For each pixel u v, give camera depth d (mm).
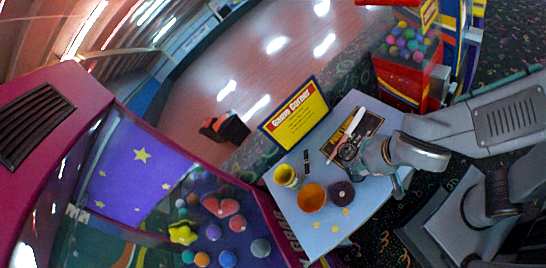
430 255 536
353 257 984
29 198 84
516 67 564
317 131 849
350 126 713
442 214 340
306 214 625
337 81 977
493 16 869
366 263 897
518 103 54
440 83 501
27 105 134
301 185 722
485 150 90
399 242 849
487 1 969
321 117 850
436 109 606
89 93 347
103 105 383
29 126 129
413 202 952
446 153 140
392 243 877
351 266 945
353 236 1093
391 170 275
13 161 76
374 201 500
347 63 1006
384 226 994
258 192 944
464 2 361
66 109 240
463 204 298
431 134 144
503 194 137
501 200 137
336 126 795
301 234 582
